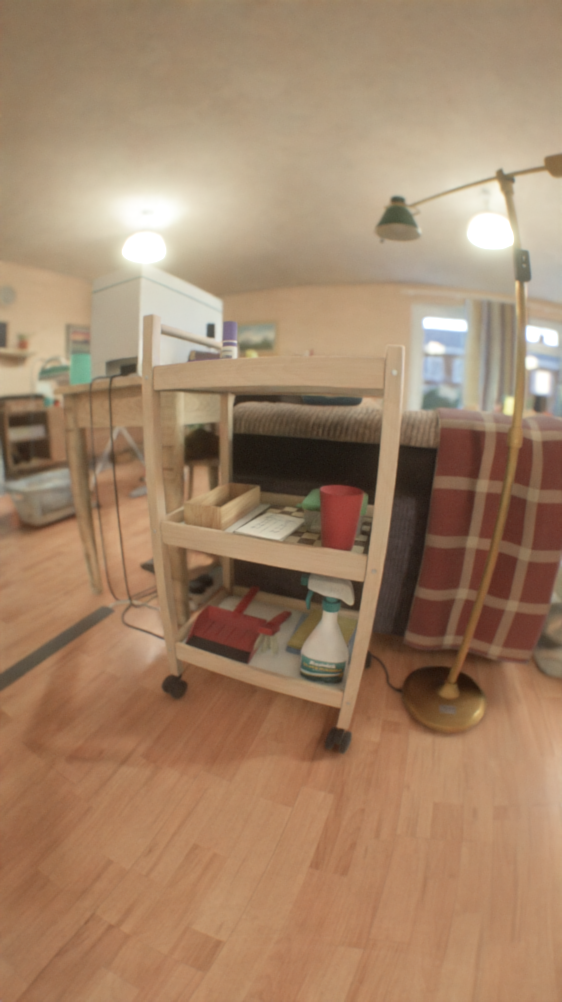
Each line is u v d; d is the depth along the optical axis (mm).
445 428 671
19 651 801
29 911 185
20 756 489
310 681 632
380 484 445
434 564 729
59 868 288
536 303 2804
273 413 830
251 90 766
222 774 542
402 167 1306
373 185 1569
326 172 1489
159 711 685
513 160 893
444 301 3245
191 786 510
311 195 1787
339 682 620
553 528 592
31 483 1849
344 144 1179
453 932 191
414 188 1508
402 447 737
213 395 1000
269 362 455
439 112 736
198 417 945
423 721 639
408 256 2607
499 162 964
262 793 505
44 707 635
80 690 710
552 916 141
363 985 136
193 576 1328
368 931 231
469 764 521
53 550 1488
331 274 3331
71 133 849
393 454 427
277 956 200
